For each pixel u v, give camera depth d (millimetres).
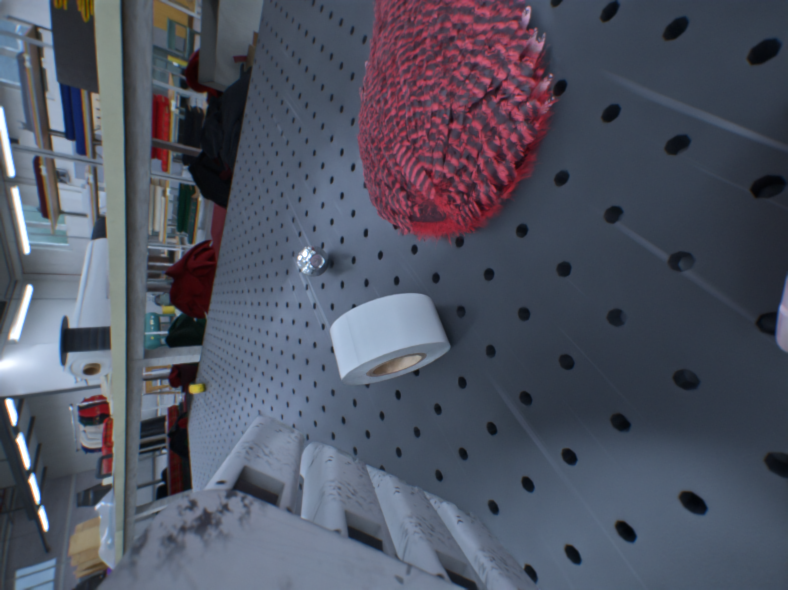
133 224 782
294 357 356
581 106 127
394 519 79
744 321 93
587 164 125
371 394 237
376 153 194
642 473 111
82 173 7192
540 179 140
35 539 12475
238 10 1026
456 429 175
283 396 376
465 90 144
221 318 648
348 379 164
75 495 13752
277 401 391
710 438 98
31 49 3471
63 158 3964
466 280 170
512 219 150
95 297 1387
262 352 438
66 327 1091
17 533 12391
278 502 56
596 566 122
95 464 14423
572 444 129
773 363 89
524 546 144
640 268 112
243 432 510
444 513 98
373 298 236
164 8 6178
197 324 2807
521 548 145
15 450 8560
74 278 8980
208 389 752
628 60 116
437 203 169
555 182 136
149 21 582
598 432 121
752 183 93
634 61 114
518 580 74
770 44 93
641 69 113
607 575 119
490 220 159
